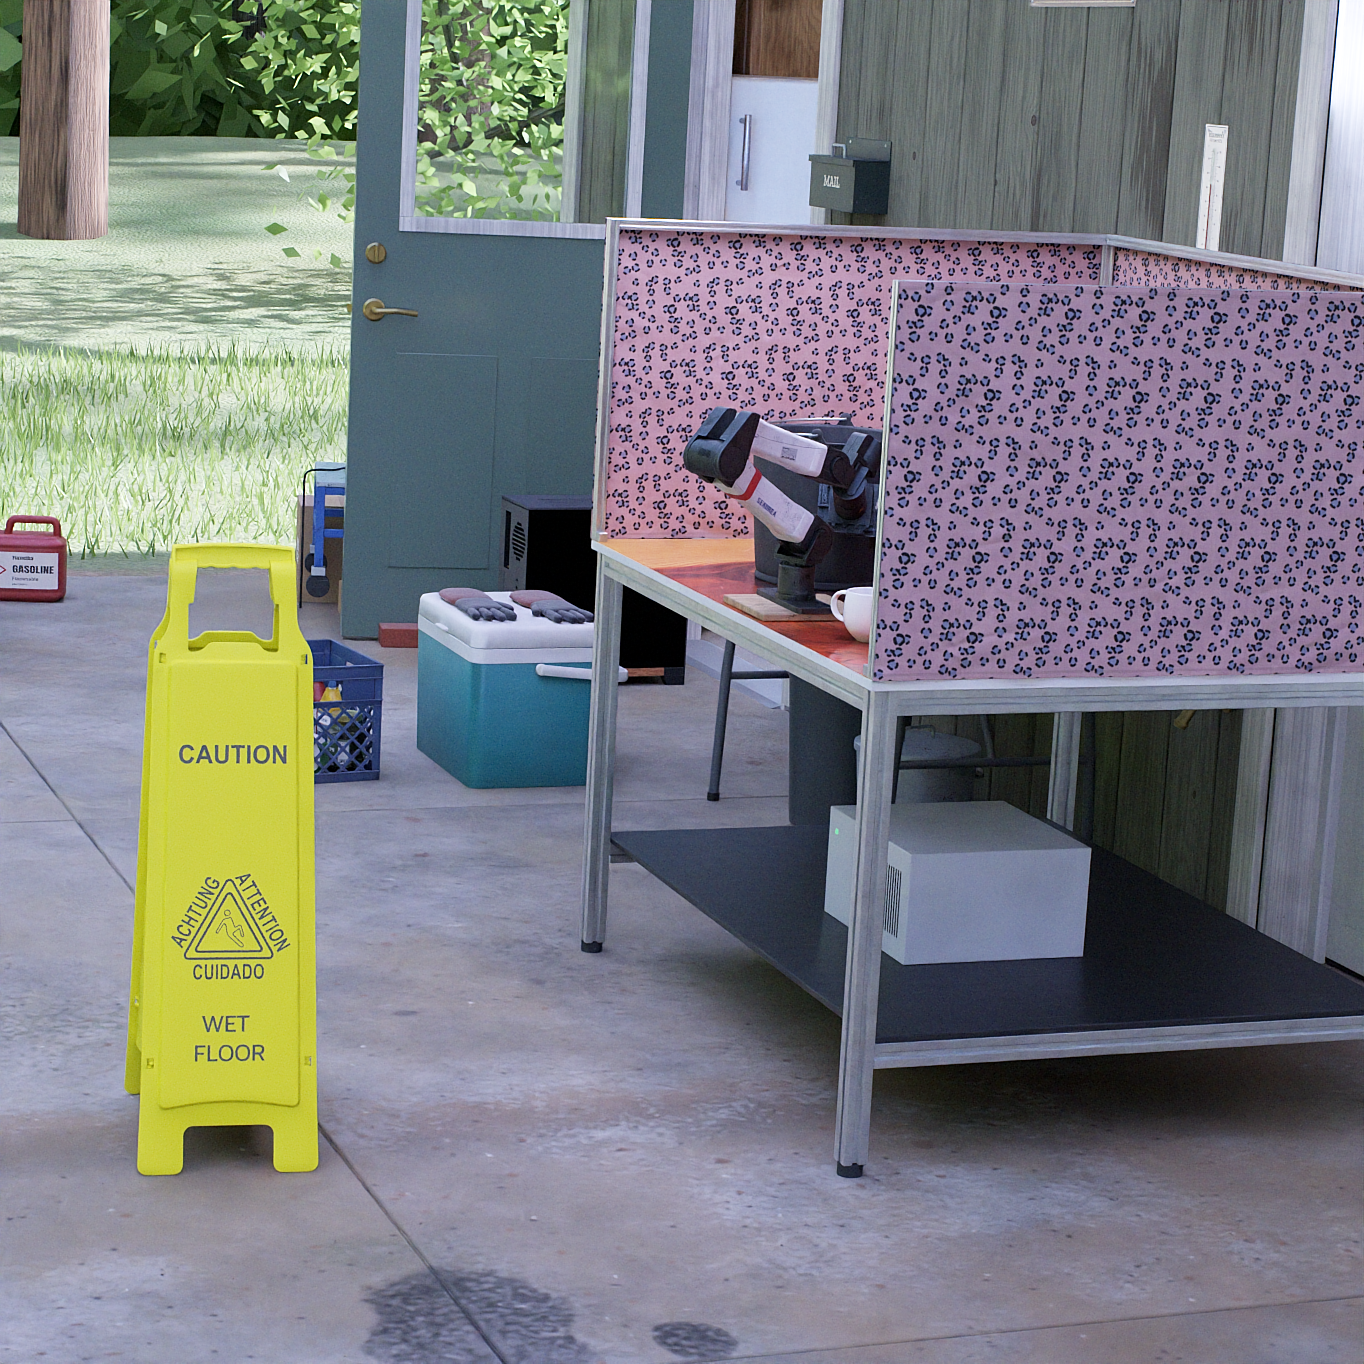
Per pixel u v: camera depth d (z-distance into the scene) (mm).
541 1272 4820
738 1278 4838
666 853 6358
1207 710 6861
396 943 6495
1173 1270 4964
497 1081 5681
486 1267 4828
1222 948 5890
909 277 6503
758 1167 5319
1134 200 7109
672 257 6332
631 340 6332
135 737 8198
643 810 7717
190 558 5147
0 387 14637
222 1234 4902
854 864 5218
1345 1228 5184
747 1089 5710
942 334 5034
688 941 6622
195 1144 5283
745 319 6404
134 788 7663
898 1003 5445
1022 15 7584
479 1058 5802
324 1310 4635
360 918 6661
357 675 7801
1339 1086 5904
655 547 6320
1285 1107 5770
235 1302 4647
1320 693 5418
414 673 9189
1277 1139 5596
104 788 7648
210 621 9805
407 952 6437
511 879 7029
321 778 7810
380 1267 4805
